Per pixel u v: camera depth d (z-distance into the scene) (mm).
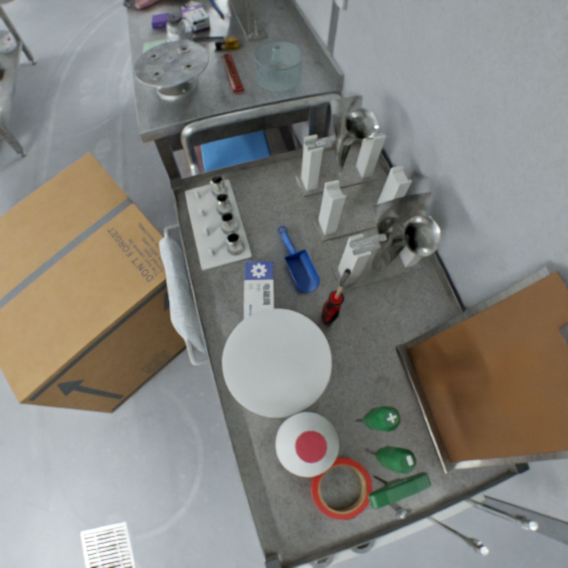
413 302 711
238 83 947
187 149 802
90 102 2116
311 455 398
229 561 1206
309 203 796
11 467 1301
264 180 819
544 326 430
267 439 609
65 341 917
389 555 1219
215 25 1086
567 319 402
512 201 494
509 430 484
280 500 569
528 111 415
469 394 547
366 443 608
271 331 543
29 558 1173
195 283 719
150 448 1362
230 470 1340
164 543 1223
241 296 710
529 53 384
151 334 1176
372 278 725
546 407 432
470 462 553
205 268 724
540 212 447
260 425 618
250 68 993
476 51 464
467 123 537
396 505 467
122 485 1301
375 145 720
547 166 414
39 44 2397
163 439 1378
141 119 910
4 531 1205
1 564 1159
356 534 548
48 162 1922
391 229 638
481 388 526
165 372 1484
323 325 691
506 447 489
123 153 1940
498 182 511
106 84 2183
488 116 487
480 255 605
